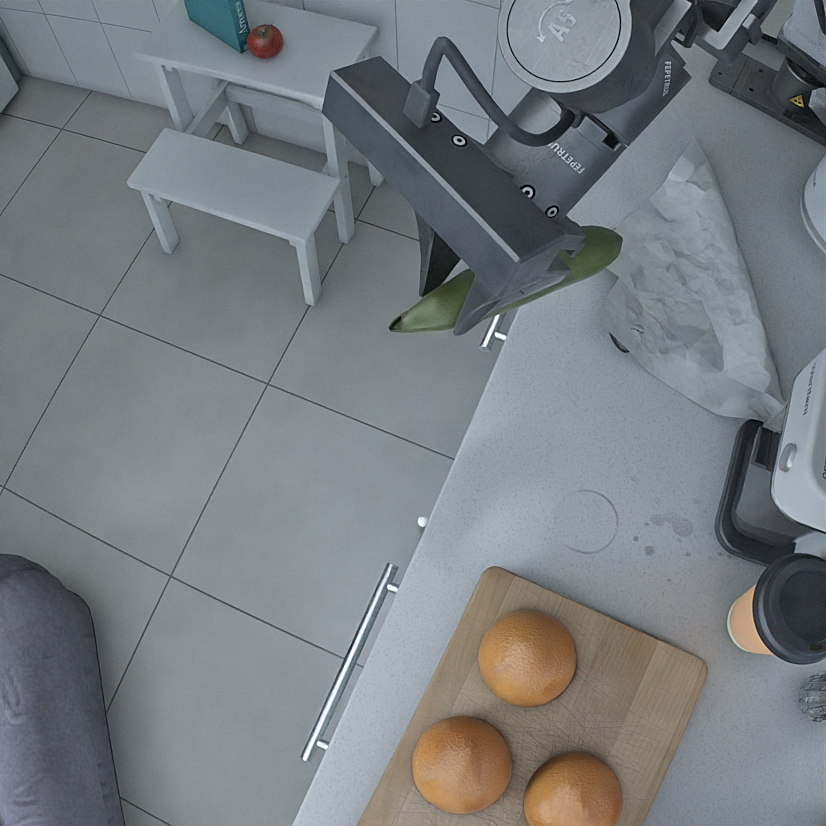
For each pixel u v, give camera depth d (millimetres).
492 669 571
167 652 1486
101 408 1670
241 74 1351
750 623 541
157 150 1586
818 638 502
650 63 311
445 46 285
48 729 1187
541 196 381
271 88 1345
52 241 1830
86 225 1842
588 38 286
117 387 1686
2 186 1903
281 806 1380
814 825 550
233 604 1518
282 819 1371
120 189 1876
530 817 540
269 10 1412
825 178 682
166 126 1944
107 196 1871
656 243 739
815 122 785
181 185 1550
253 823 1369
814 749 573
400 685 607
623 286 710
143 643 1493
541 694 562
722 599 622
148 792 1389
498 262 307
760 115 800
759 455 562
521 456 670
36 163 1924
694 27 311
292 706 1447
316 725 690
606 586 629
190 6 1364
